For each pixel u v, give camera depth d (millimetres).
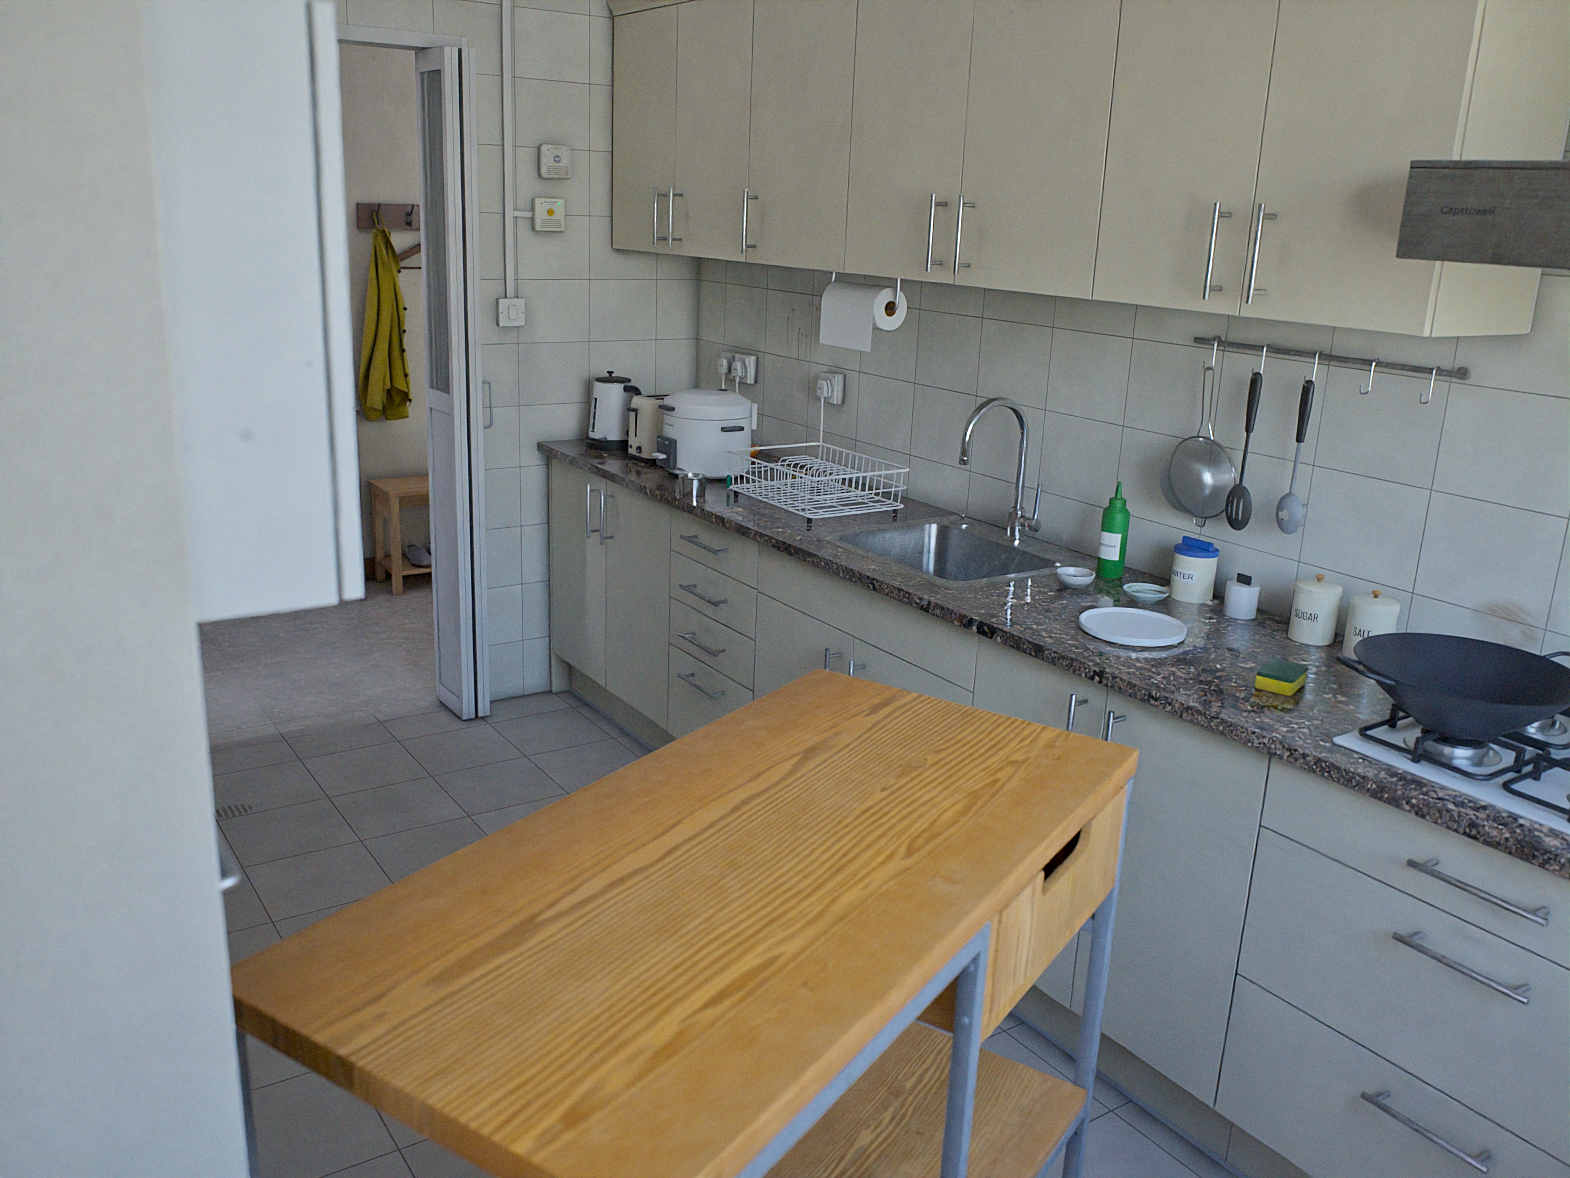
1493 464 2319
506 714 4343
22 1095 867
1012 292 3253
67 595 806
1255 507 2744
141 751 855
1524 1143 1841
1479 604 2372
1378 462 2501
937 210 2954
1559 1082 1789
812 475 3936
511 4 3894
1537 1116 1821
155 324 795
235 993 1128
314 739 4082
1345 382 2538
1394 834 1954
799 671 3241
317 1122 2407
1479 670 2103
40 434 775
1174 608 2738
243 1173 973
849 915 1296
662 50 3851
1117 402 3019
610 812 1493
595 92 4110
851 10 3114
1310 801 2069
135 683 842
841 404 3895
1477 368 2321
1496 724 1894
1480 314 2130
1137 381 2962
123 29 746
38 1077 870
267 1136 2365
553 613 4454
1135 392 2971
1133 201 2495
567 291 4227
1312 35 2146
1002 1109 1797
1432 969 1928
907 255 3058
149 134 767
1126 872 2416
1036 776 1636
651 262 4368
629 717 4215
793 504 3545
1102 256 2575
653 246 4039
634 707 4029
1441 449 2395
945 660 2771
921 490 3640
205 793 885
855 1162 1686
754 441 4314
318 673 4637
